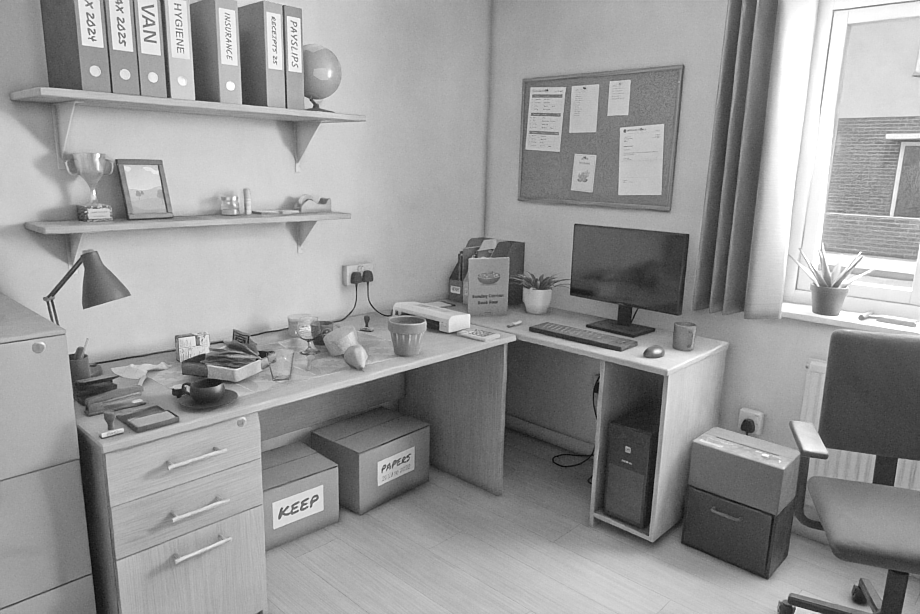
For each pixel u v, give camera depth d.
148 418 1.727
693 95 2.706
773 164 2.378
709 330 2.801
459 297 3.342
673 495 2.552
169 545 1.778
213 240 2.481
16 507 1.569
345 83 2.790
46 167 2.048
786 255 2.471
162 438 1.714
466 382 2.934
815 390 2.492
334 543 2.514
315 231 2.803
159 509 1.741
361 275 2.979
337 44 2.730
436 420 3.109
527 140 3.296
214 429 1.818
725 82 2.449
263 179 2.588
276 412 2.718
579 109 3.067
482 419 2.898
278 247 2.687
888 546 1.714
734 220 2.472
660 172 2.838
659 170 2.839
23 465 1.565
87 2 1.799
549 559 2.445
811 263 2.417
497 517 2.728
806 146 2.598
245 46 2.312
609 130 2.978
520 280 3.144
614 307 3.103
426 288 3.343
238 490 1.906
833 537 1.772
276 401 1.932
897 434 2.030
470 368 2.904
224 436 1.844
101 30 1.835
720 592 2.278
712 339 2.736
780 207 2.422
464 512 2.761
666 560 2.457
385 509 2.770
